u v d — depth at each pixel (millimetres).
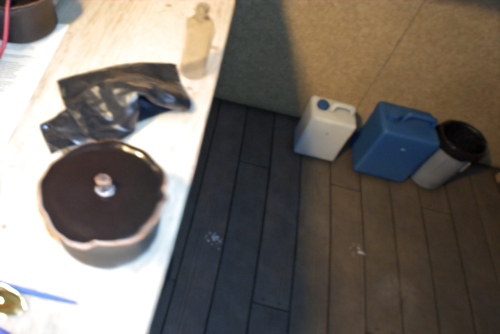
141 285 388
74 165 392
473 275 1240
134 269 399
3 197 457
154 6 721
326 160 1585
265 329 1167
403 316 1166
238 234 1386
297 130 1631
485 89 1293
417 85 1390
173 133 516
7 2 579
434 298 1197
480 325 1129
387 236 1356
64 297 380
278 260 1316
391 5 1201
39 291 379
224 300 1234
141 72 571
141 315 368
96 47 639
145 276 394
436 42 1235
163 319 1201
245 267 1304
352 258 1307
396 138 1333
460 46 1212
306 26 1380
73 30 673
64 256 409
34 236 424
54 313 370
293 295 1234
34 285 388
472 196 1454
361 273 1269
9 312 366
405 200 1453
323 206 1449
